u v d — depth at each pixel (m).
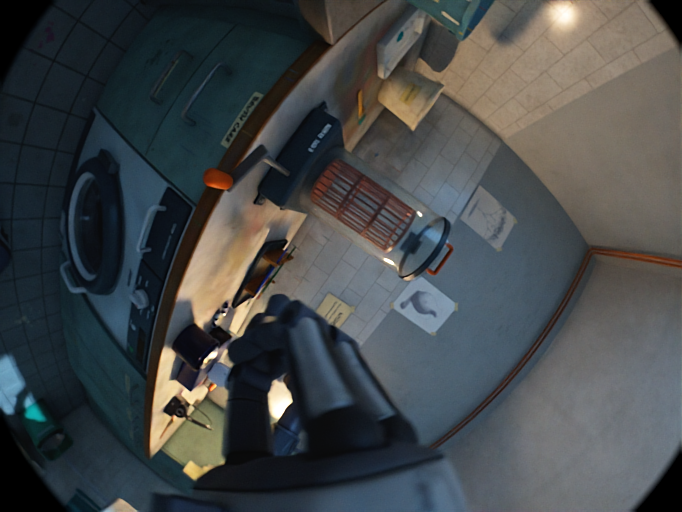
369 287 0.943
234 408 0.068
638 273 0.534
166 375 0.412
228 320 0.735
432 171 0.875
